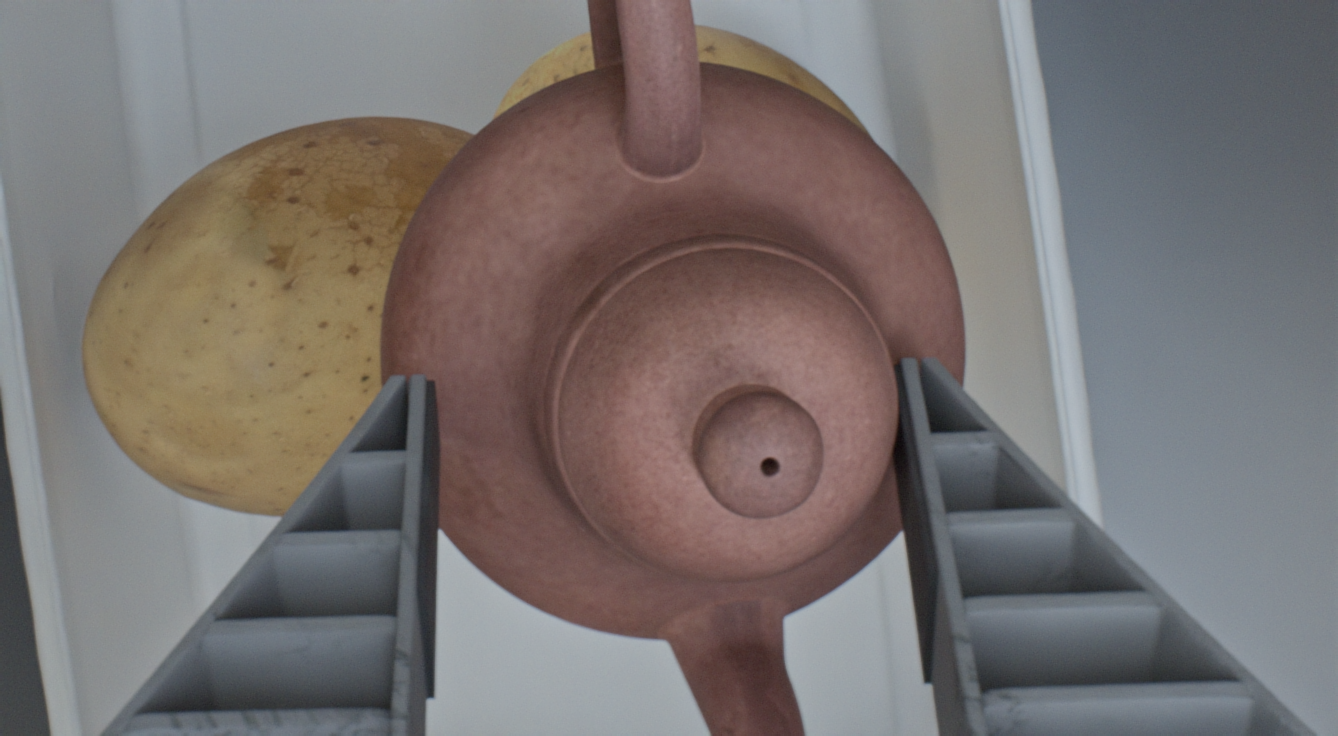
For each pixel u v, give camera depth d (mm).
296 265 451
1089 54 561
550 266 334
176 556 549
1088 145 562
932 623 306
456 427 341
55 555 458
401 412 336
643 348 307
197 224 455
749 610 346
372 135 475
